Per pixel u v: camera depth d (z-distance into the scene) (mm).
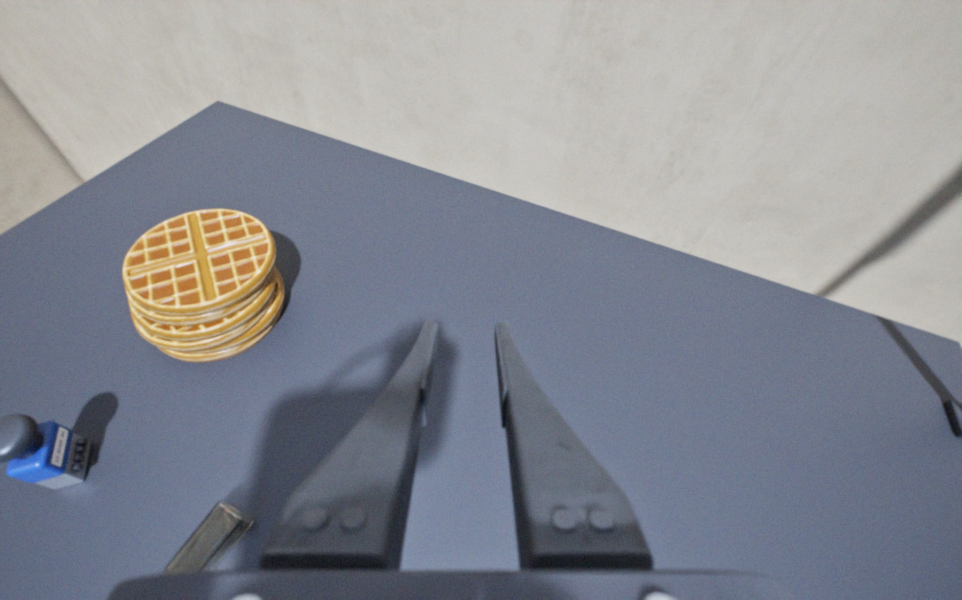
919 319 822
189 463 494
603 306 701
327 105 995
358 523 73
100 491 468
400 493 83
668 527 505
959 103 574
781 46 602
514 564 466
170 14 976
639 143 780
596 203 910
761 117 675
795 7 567
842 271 811
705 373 642
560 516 75
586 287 723
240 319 538
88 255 657
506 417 116
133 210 723
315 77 950
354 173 843
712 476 548
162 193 755
